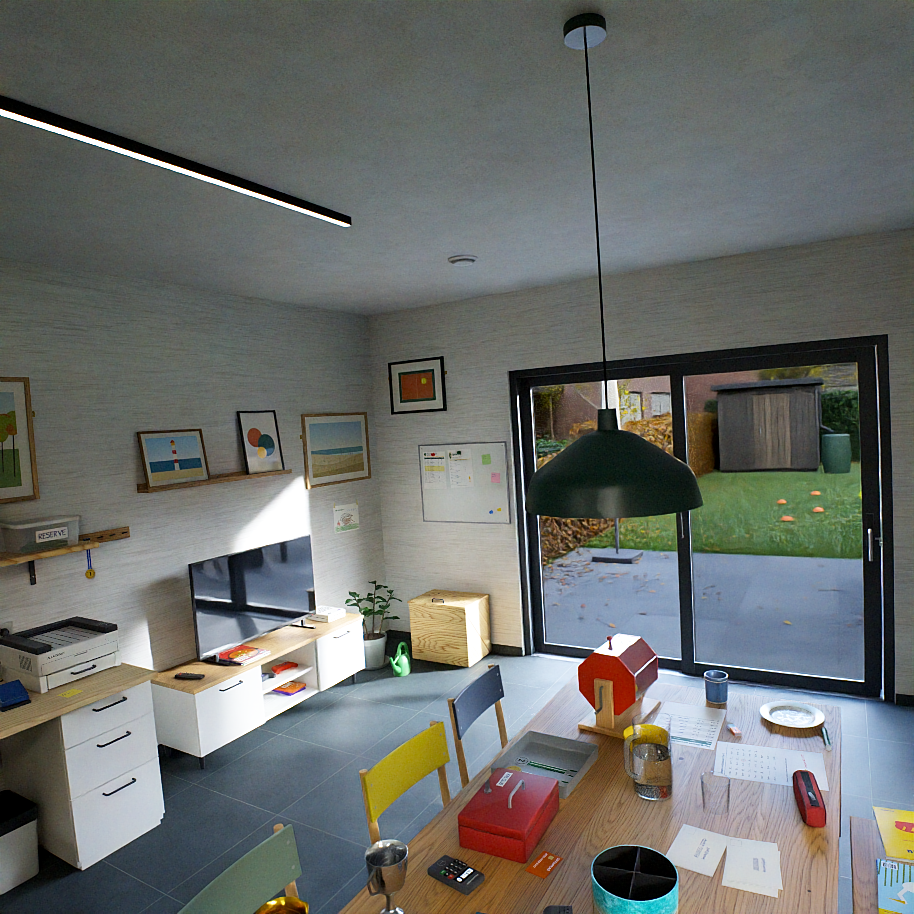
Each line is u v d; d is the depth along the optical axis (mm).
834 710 2164
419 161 2278
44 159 2027
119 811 2818
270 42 1505
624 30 1543
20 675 2841
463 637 4755
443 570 5249
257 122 1902
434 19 1460
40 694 2753
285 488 4589
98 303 3445
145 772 2936
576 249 3647
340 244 3258
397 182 2465
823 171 2579
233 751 3690
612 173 2501
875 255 3607
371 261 3638
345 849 2760
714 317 4073
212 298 4090
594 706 2185
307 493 4776
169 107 1771
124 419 3561
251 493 4323
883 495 3702
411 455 5324
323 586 4892
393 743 3689
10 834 2563
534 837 1566
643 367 4432
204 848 2808
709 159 2403
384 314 5356
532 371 4762
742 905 1333
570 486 1420
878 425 3818
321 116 1894
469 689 2431
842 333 3722
